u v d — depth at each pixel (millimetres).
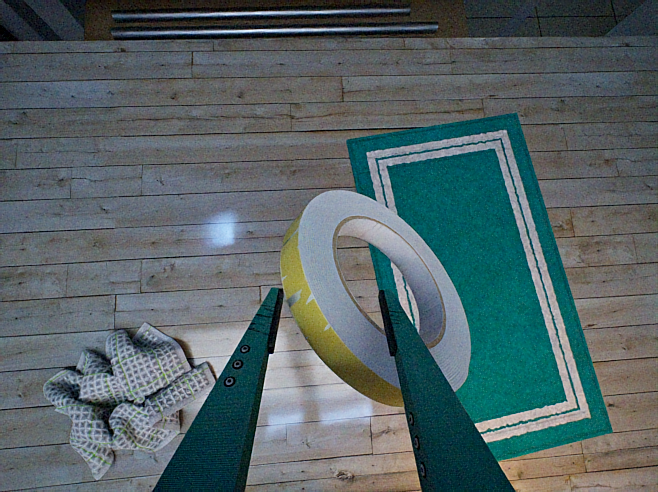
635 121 579
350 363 119
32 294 474
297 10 907
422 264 190
